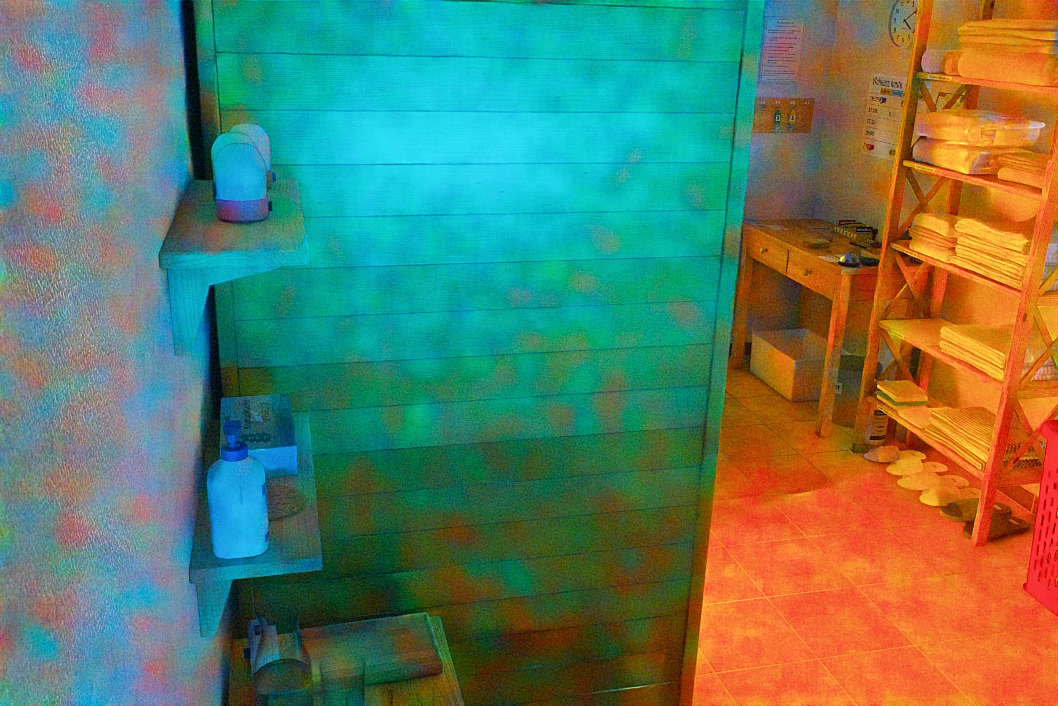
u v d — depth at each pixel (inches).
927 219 142.59
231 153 50.01
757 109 189.08
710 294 77.36
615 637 86.16
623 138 71.49
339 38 64.60
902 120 144.92
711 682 105.53
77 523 25.26
